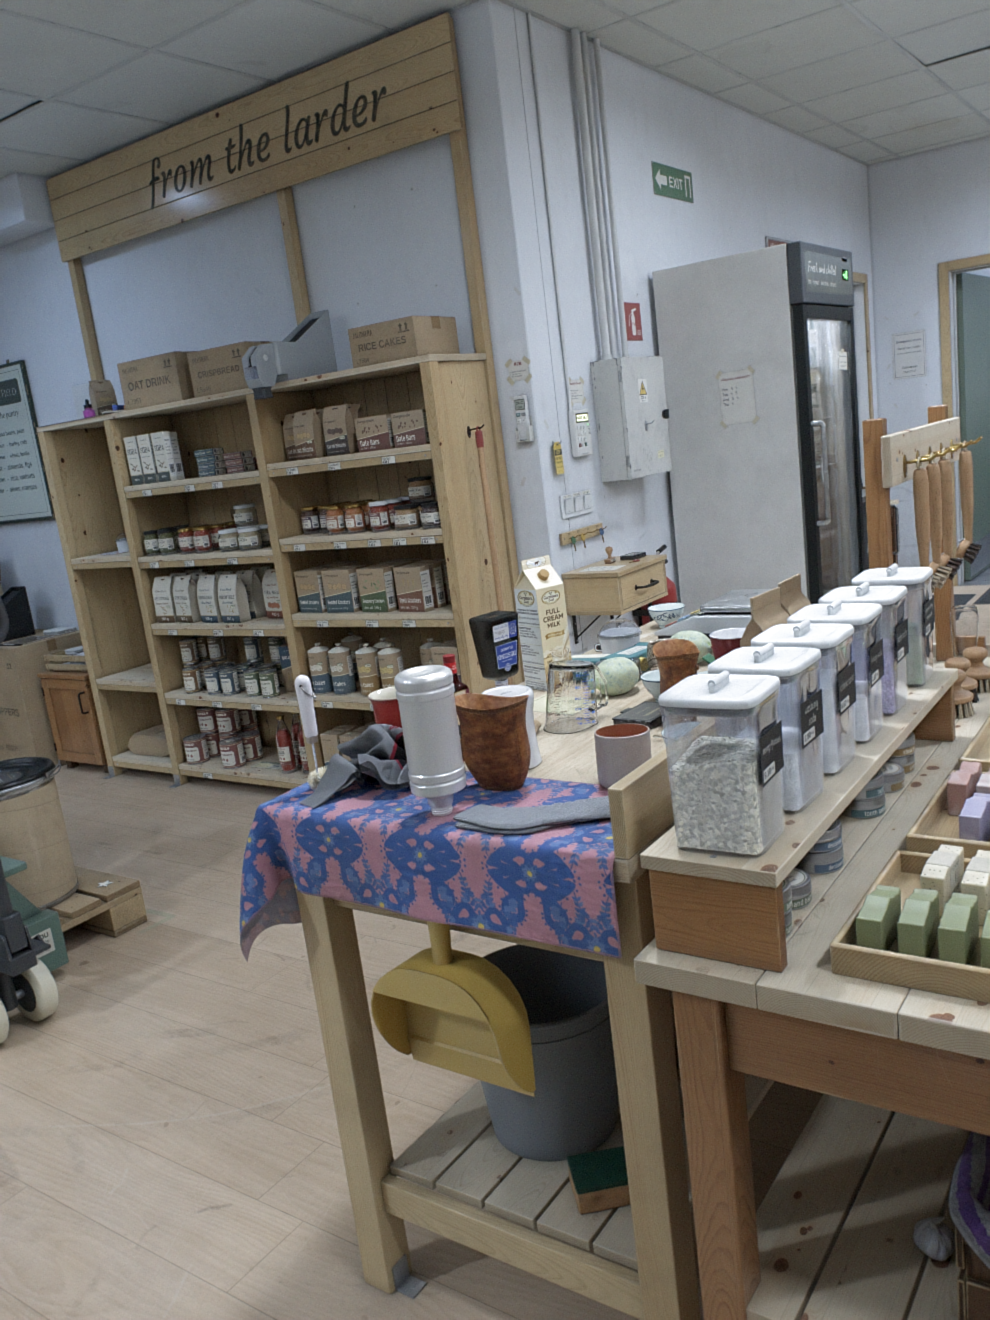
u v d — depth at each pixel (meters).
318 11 3.453
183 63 3.748
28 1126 2.407
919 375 7.063
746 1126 1.308
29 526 5.732
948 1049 1.049
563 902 1.337
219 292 4.513
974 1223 1.192
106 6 3.222
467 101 3.636
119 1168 2.220
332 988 1.684
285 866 1.670
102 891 3.352
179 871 3.834
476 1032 1.544
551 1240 1.593
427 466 4.058
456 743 1.469
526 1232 1.615
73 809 4.729
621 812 1.262
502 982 1.482
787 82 4.881
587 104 3.977
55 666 5.283
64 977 3.117
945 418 2.249
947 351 6.923
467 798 1.561
